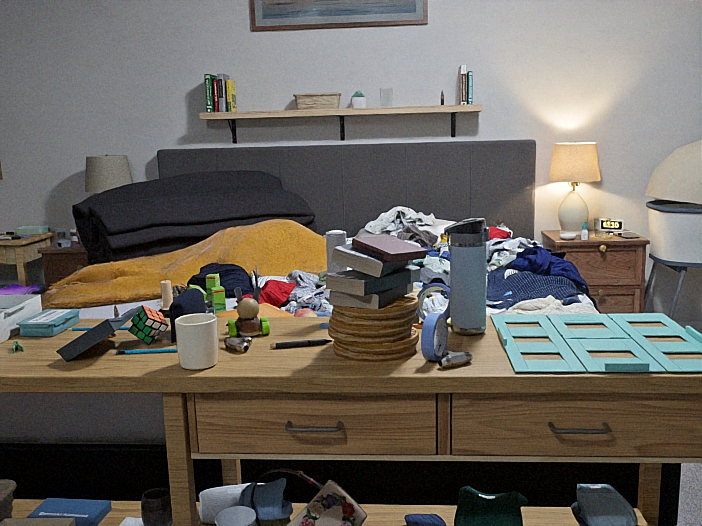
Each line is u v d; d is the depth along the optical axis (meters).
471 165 3.736
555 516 1.725
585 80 3.708
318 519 1.573
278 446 1.372
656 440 1.311
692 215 3.351
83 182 4.026
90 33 3.859
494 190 3.753
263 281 2.672
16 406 1.951
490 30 3.696
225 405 1.364
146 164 3.977
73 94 3.932
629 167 3.777
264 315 2.029
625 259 3.488
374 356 1.383
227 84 3.714
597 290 3.521
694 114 3.699
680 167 3.370
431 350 1.344
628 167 3.778
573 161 3.526
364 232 3.525
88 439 1.957
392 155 3.758
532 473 1.810
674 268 3.477
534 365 1.322
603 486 1.652
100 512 1.760
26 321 1.644
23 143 4.009
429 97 3.787
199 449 1.387
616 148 3.763
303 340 1.501
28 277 4.165
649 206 3.560
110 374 1.360
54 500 1.823
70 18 3.852
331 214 3.846
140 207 3.096
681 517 2.133
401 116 3.817
